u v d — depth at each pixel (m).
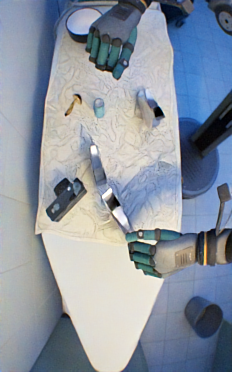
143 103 0.588
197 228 1.516
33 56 0.781
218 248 0.386
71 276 0.598
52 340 0.999
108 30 0.325
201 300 1.331
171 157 0.638
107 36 0.328
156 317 1.443
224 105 0.875
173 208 0.622
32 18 0.688
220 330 1.412
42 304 0.983
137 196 0.625
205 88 1.642
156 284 0.600
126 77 0.665
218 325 1.201
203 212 1.529
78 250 0.607
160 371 1.388
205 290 1.467
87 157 0.634
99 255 0.606
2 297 0.570
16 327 0.642
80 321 0.584
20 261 0.748
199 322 1.398
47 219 0.613
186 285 1.471
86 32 0.673
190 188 1.323
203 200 1.539
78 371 0.744
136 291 0.597
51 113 0.647
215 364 1.356
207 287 1.470
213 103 1.628
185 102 1.620
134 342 0.579
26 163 0.824
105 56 0.354
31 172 0.888
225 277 1.478
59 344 0.967
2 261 0.597
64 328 1.172
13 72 0.618
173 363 1.397
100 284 0.597
